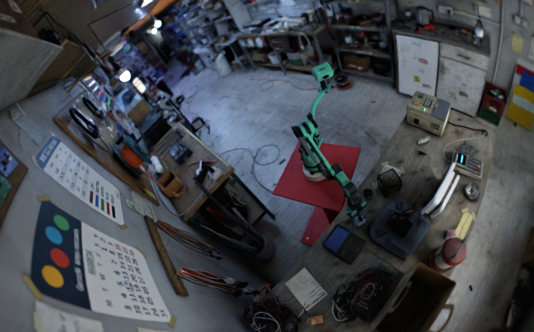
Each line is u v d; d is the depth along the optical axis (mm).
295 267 809
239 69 4691
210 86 4754
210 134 3434
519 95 1152
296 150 1314
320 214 1894
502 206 1119
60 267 254
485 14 983
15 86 262
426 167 815
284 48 3009
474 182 661
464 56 1294
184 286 640
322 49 3350
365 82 2750
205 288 786
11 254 140
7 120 271
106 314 276
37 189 321
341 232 810
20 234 191
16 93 298
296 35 2662
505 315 608
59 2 411
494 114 1574
